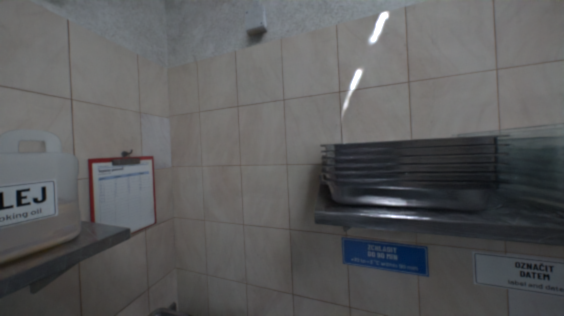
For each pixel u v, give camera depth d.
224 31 0.786
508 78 0.488
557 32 0.457
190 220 0.859
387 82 0.582
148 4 0.819
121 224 0.662
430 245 0.551
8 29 0.447
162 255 0.825
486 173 0.292
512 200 0.380
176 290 0.890
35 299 0.468
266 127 0.723
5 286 0.274
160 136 0.843
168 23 0.892
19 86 0.459
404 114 0.568
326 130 0.647
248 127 0.750
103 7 0.648
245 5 0.751
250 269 0.756
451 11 0.526
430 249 0.551
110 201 0.632
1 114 0.432
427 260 0.551
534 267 0.475
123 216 0.669
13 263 0.313
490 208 0.341
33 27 0.486
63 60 0.539
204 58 0.824
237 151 0.769
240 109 0.761
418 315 0.563
